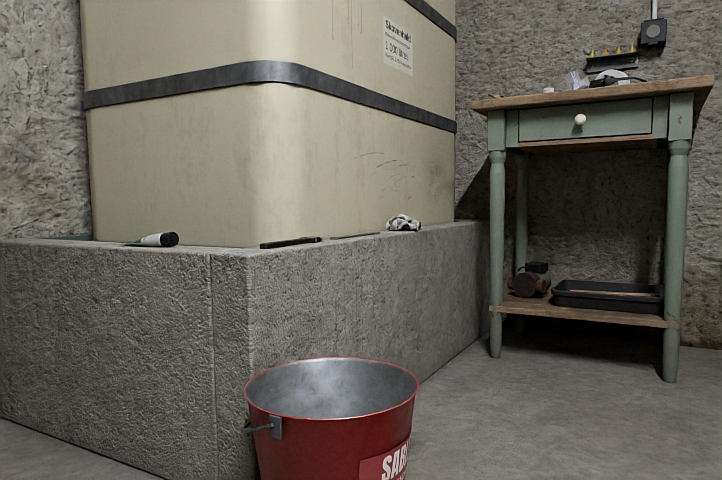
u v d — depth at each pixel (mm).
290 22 1113
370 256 1215
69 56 1435
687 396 1391
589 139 1550
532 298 1844
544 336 2010
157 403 996
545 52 2008
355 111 1343
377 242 1243
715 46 1740
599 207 1958
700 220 1800
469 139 2185
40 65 1370
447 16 1886
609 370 1608
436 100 1821
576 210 2002
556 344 1899
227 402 902
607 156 1932
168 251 947
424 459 1072
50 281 1142
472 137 2178
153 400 1001
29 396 1226
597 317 1569
